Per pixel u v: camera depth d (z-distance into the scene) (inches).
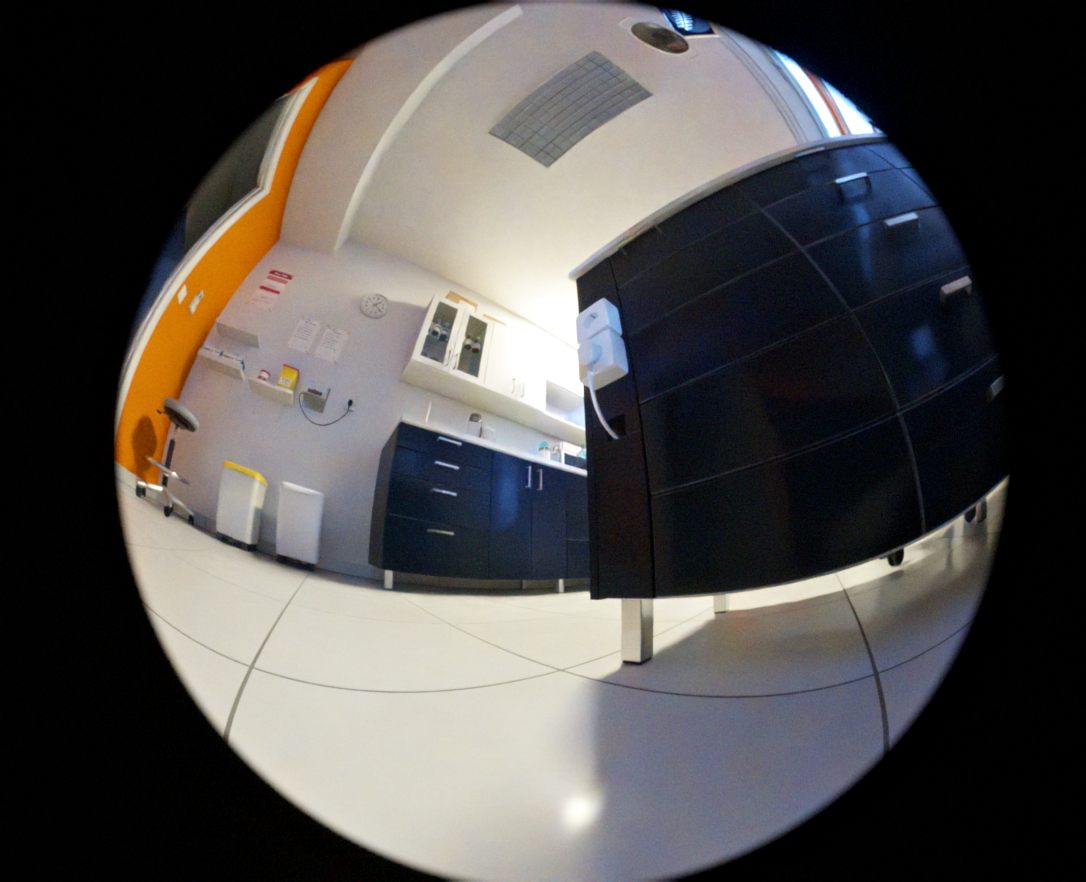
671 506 15.55
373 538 57.69
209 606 5.24
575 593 73.52
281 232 47.71
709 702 8.04
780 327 12.47
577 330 23.30
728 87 21.86
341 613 19.89
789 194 11.32
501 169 63.13
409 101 26.42
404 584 62.82
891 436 6.97
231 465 32.11
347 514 61.02
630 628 16.45
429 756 4.54
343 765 2.28
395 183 59.10
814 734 2.70
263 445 47.15
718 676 10.58
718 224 16.52
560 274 107.50
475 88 31.71
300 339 58.99
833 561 8.20
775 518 11.08
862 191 5.63
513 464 75.19
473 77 27.22
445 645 18.55
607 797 3.27
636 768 4.56
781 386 12.14
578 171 65.22
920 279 4.14
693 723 6.67
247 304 43.45
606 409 21.12
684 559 14.05
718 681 9.96
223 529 27.44
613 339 20.35
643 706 9.12
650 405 18.36
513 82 31.65
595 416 21.75
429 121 39.94
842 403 9.36
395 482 53.23
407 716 6.79
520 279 109.20
